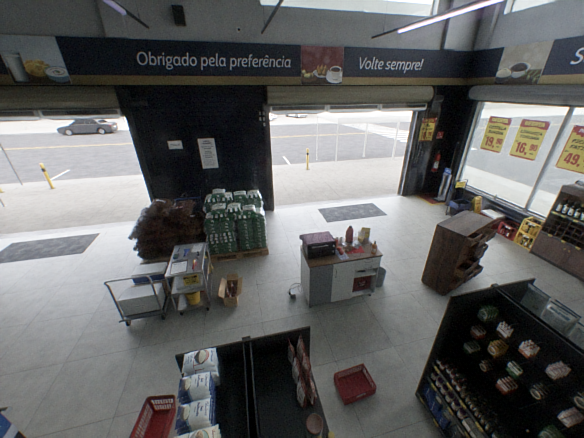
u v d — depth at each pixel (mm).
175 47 5181
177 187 6473
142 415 2614
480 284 4626
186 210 4879
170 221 4959
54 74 4903
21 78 4814
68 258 5332
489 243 5833
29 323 3871
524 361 2124
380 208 7511
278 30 5523
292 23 5529
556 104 5118
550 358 1930
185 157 6205
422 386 2864
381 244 5799
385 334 3694
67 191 8743
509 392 2181
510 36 5883
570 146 5171
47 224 6649
